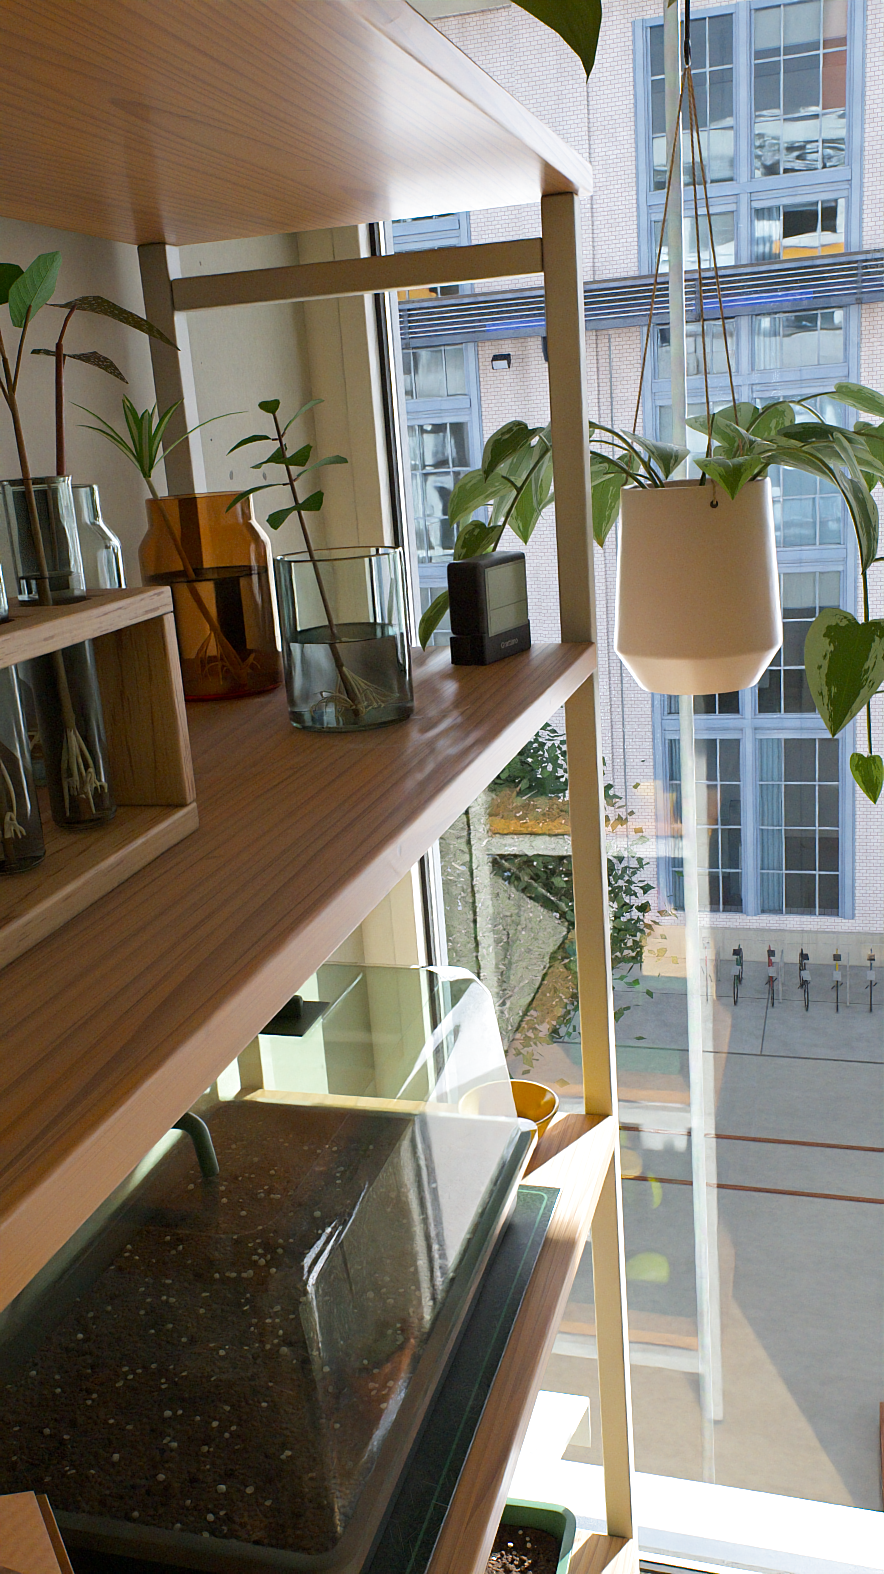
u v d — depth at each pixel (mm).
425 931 1435
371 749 657
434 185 792
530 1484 1837
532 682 794
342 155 687
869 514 923
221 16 451
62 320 879
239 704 794
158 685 521
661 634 1068
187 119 588
